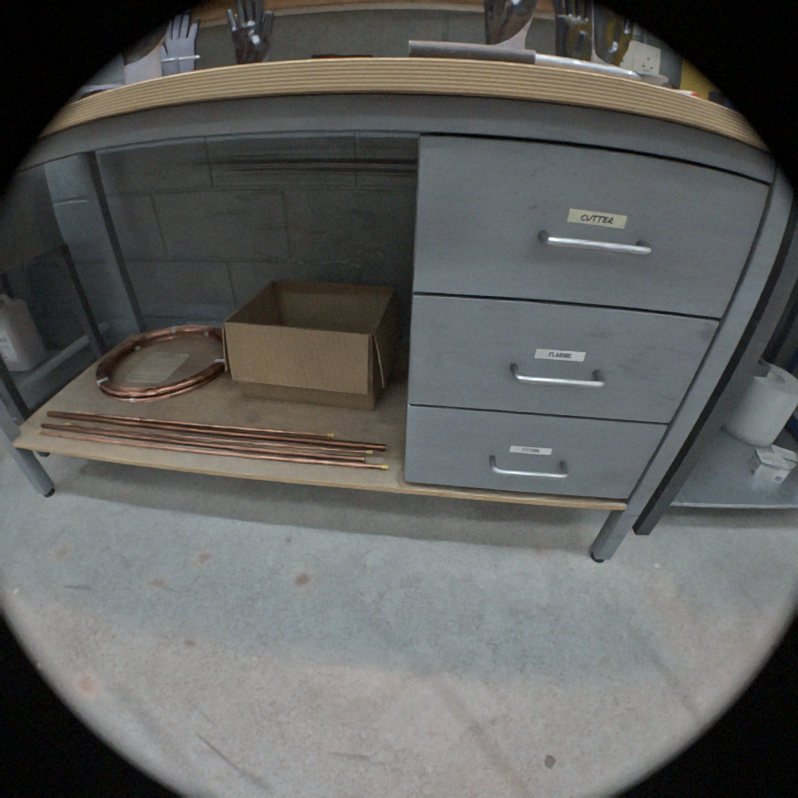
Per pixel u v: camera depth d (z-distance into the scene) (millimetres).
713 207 434
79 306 1212
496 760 581
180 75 376
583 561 896
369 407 991
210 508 998
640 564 885
